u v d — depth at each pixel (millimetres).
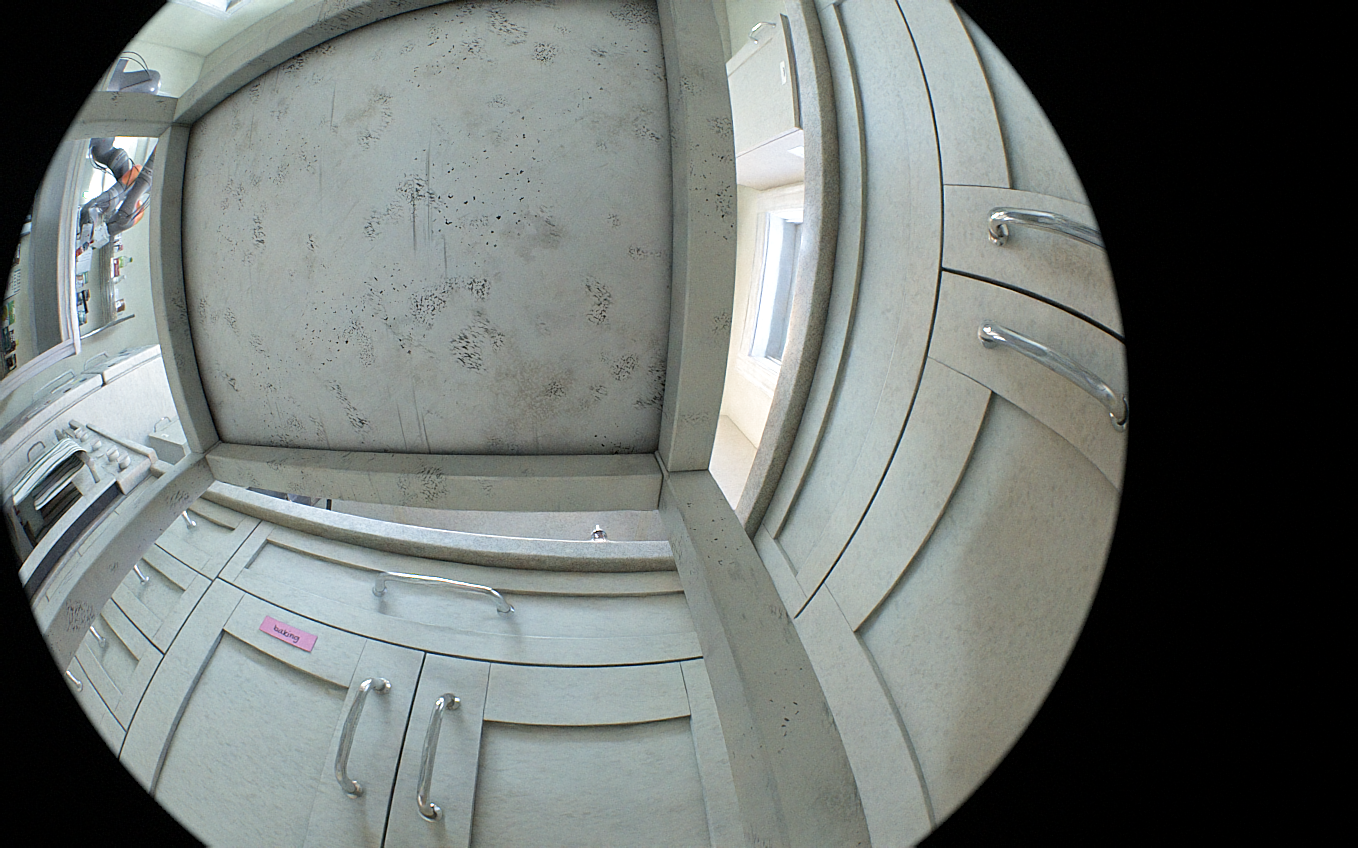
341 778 128
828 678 206
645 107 151
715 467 1268
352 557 409
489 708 254
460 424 232
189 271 174
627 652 326
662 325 205
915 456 181
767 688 81
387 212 176
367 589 374
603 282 195
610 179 171
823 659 225
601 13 120
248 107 124
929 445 166
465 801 155
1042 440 60
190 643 187
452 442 237
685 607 390
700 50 110
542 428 232
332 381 219
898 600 168
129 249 999
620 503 221
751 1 738
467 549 434
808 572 295
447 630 336
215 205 155
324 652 268
